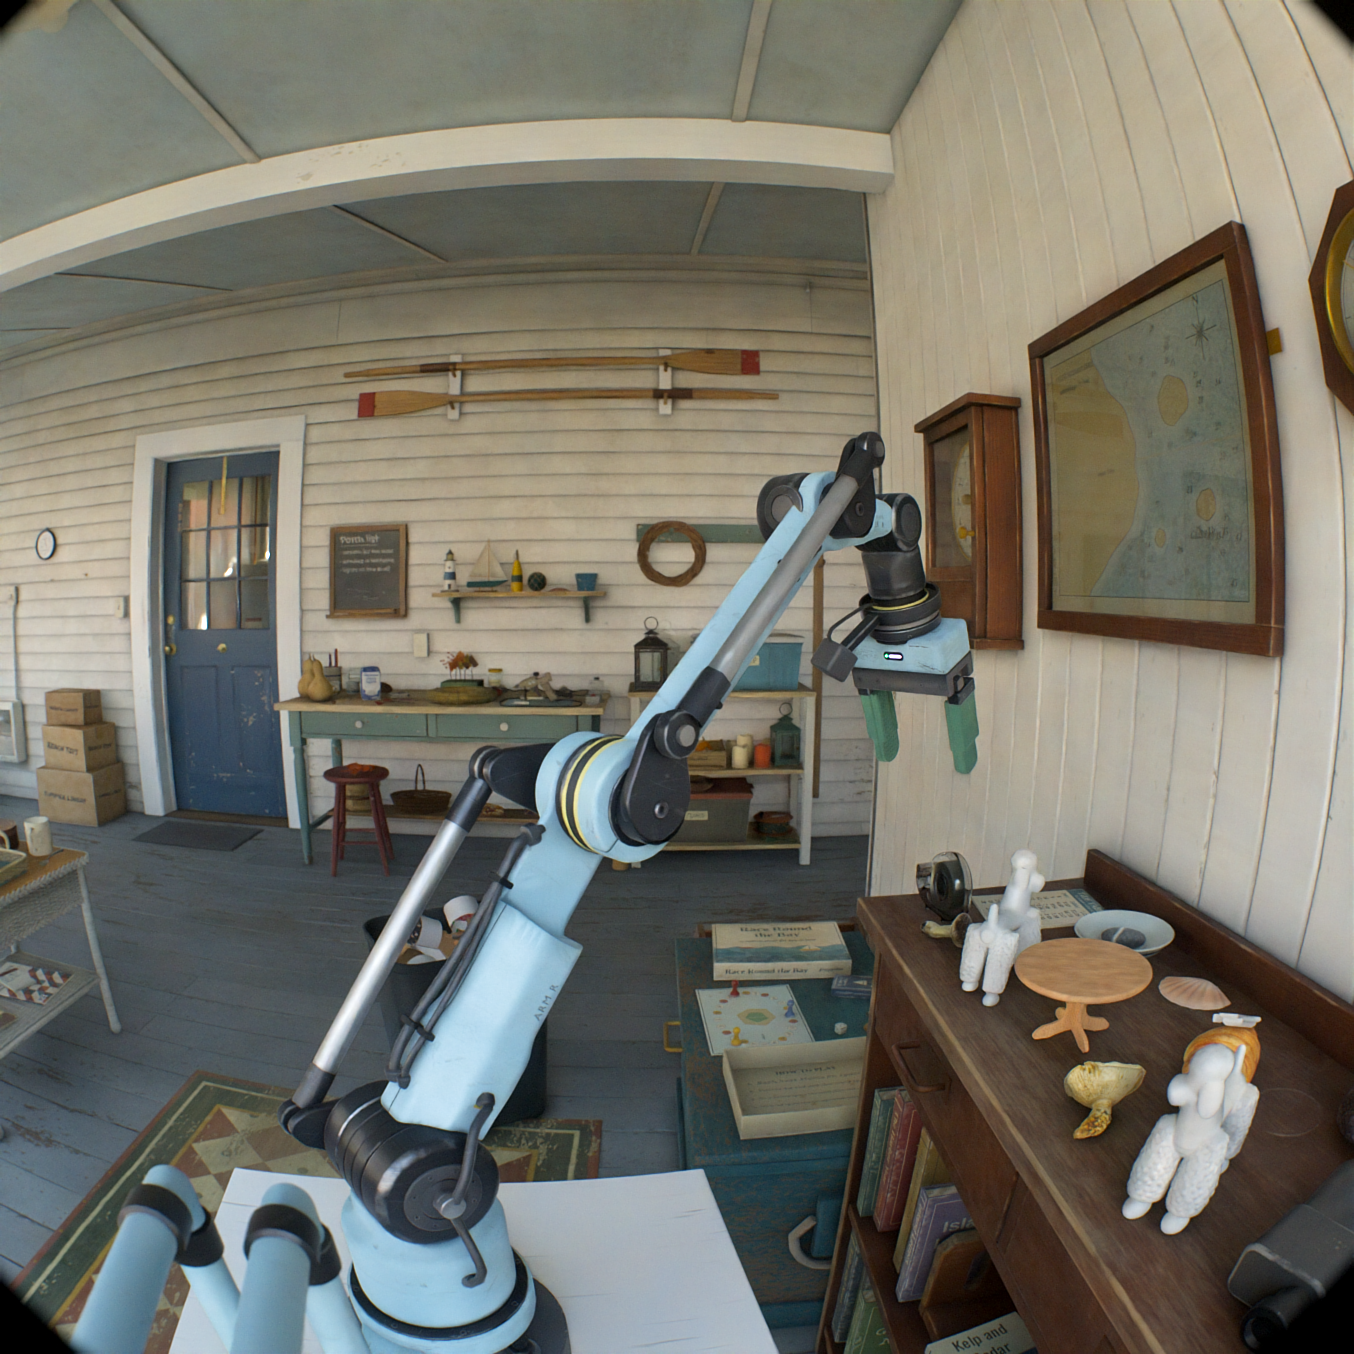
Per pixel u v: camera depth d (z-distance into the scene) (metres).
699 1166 1.005
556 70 1.420
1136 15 0.617
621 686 4.068
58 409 3.862
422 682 4.045
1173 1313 0.247
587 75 1.448
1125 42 0.662
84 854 1.768
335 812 3.389
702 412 3.982
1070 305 0.966
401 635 4.027
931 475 1.403
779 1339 1.018
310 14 1.078
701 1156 1.003
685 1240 0.553
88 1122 1.350
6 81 0.905
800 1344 1.000
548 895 0.457
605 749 0.450
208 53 1.111
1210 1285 0.257
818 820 4.139
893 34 1.237
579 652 4.058
